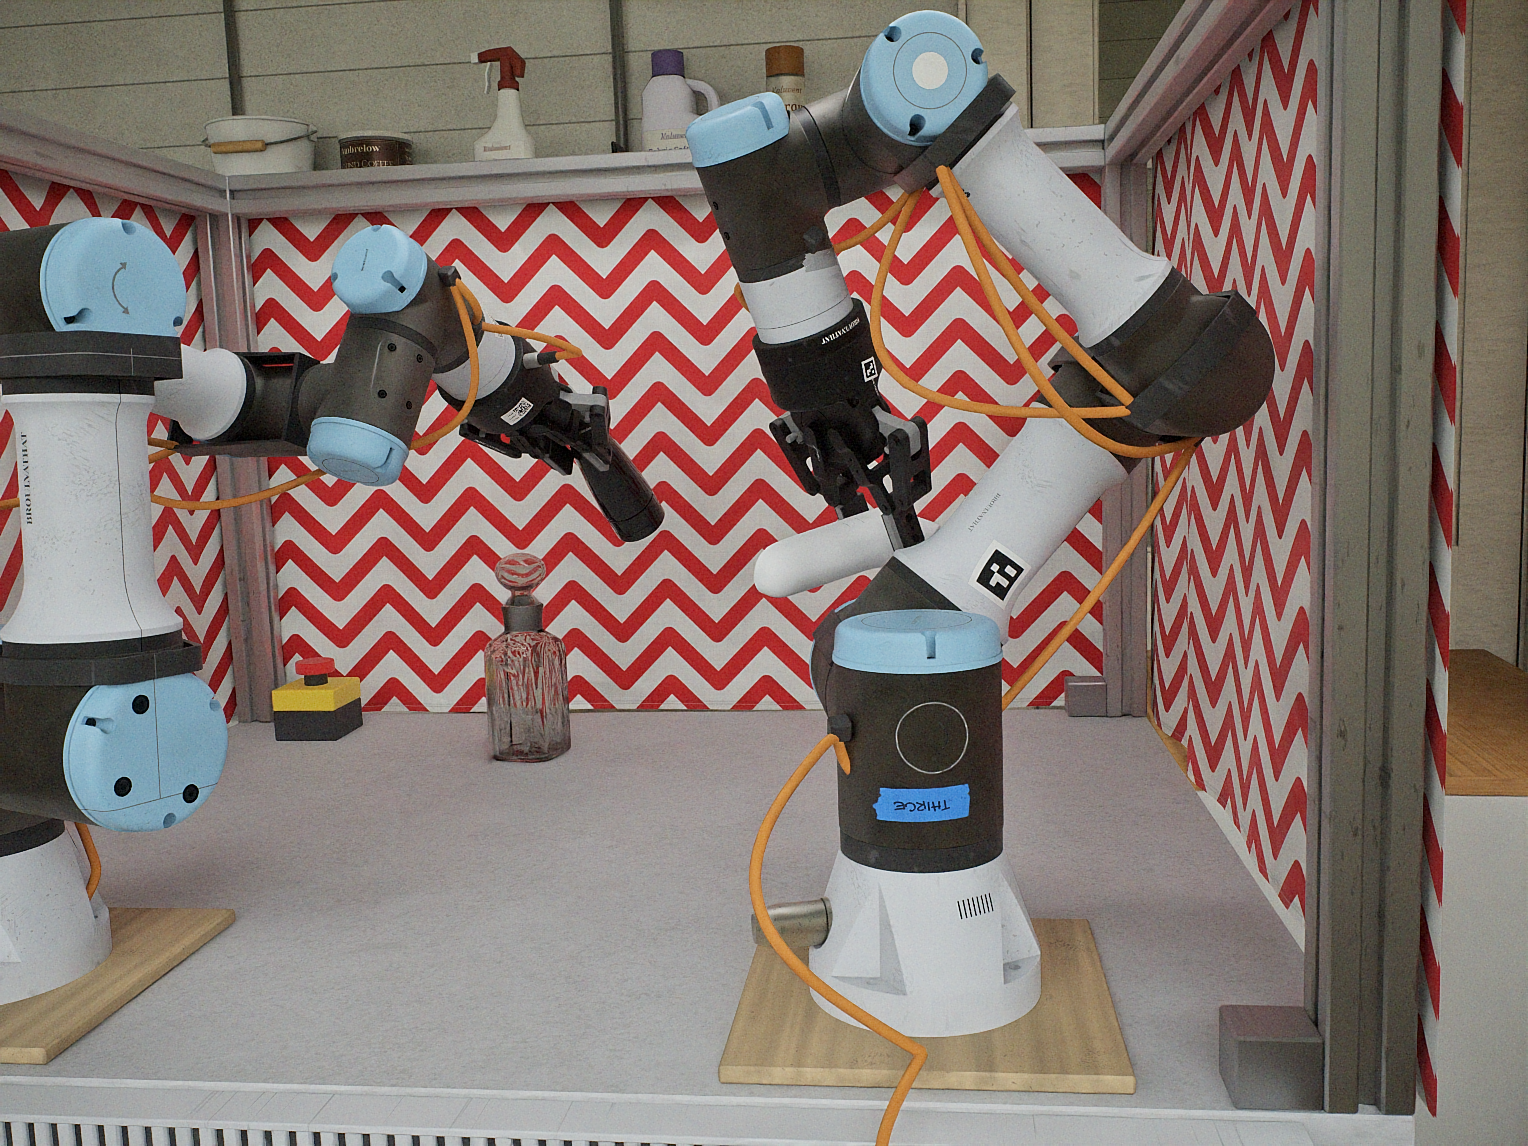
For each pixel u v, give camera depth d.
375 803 1.190
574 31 2.416
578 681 1.530
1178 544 1.280
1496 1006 1.530
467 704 1.540
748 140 0.792
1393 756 0.606
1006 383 1.422
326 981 0.819
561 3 2.413
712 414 1.469
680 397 1.473
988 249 0.702
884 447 0.862
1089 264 0.723
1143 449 0.728
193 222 1.468
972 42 0.684
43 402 0.704
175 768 0.738
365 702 1.558
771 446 1.461
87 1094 0.698
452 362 0.966
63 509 0.715
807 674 1.489
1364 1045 0.633
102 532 0.722
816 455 0.917
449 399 1.019
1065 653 1.460
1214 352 0.716
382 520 1.531
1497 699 1.858
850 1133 0.635
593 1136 0.643
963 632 0.702
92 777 0.697
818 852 1.021
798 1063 0.677
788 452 0.947
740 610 1.490
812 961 0.746
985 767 0.714
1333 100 0.586
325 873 1.013
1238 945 0.825
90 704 0.706
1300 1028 0.639
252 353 0.931
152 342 0.723
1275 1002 0.747
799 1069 0.672
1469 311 2.315
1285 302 0.859
